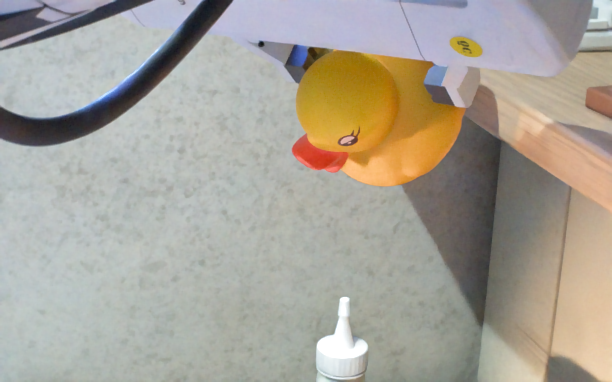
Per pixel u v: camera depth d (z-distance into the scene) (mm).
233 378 866
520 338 844
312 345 878
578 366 769
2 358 802
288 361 876
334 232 852
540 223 805
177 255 819
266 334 862
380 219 861
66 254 792
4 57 735
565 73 562
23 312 796
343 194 845
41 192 772
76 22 367
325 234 851
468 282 904
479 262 901
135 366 837
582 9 406
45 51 743
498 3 374
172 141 790
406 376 915
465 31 409
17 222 774
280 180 825
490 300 885
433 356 917
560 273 789
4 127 271
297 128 816
